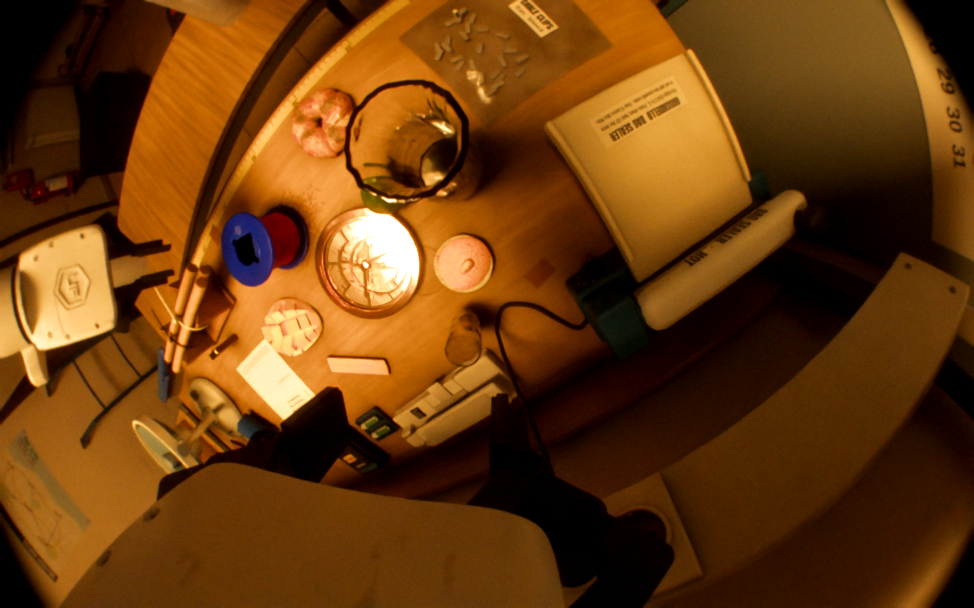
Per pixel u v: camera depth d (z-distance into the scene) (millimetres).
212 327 385
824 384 114
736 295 318
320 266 333
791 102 171
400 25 212
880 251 144
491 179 307
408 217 327
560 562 138
